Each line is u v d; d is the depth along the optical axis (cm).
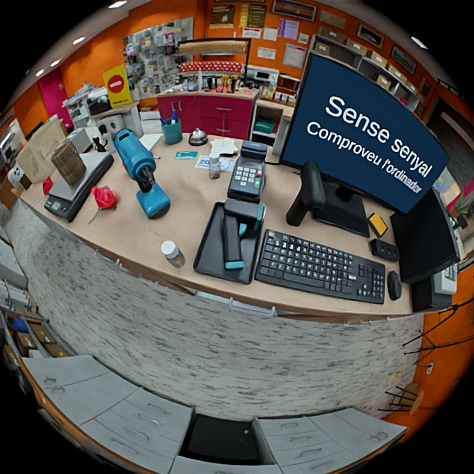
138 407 50.3
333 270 38.1
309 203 31.7
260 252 40.8
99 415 23.0
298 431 50.4
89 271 118.5
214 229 42.6
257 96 129.9
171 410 62.0
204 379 92.6
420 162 23.3
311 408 79.0
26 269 95.0
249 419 75.6
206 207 46.1
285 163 42.1
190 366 96.7
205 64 105.8
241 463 25.0
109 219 41.9
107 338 94.8
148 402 60.9
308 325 117.3
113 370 81.6
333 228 46.7
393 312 34.6
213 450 34.2
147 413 48.2
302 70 171.4
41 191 45.9
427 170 23.3
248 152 46.0
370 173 34.9
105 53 109.9
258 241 41.2
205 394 86.1
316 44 102.7
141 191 40.2
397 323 113.7
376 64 81.7
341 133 29.7
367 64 101.4
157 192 40.9
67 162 32.6
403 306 35.4
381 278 37.6
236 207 38.0
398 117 18.6
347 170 37.3
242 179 44.9
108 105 46.2
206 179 51.0
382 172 32.9
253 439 53.6
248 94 112.6
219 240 41.4
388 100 16.8
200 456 27.2
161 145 59.3
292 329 115.6
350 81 18.2
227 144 57.9
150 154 22.5
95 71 148.5
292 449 30.7
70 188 39.4
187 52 90.6
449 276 24.9
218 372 96.6
